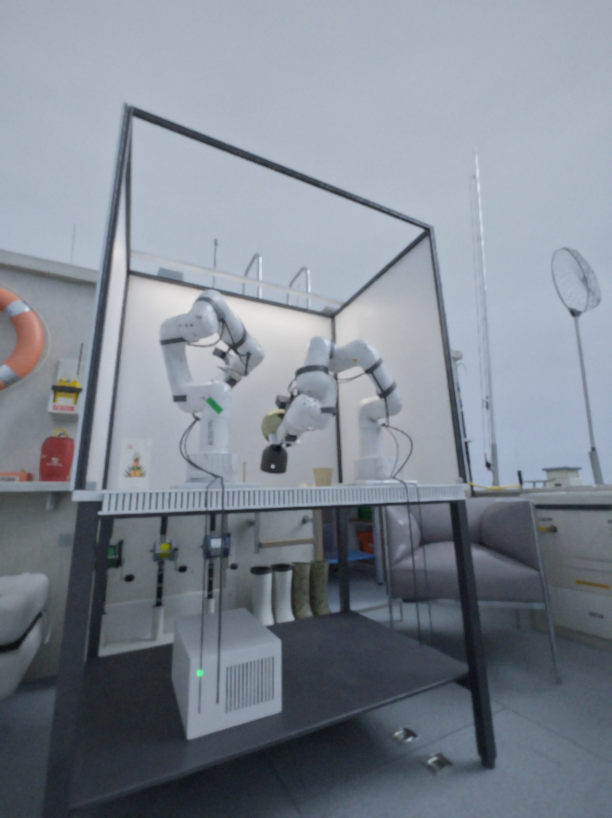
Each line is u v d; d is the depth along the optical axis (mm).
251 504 838
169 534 1981
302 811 890
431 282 1442
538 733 1148
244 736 827
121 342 1581
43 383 1872
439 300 1367
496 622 2137
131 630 1788
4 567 1637
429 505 2256
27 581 1452
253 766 1046
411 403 1488
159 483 1536
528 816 854
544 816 852
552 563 1983
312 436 1918
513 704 1311
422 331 1465
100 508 738
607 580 1753
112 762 752
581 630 1819
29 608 1275
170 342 981
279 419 1145
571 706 1285
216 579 2038
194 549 2022
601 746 1078
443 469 1306
